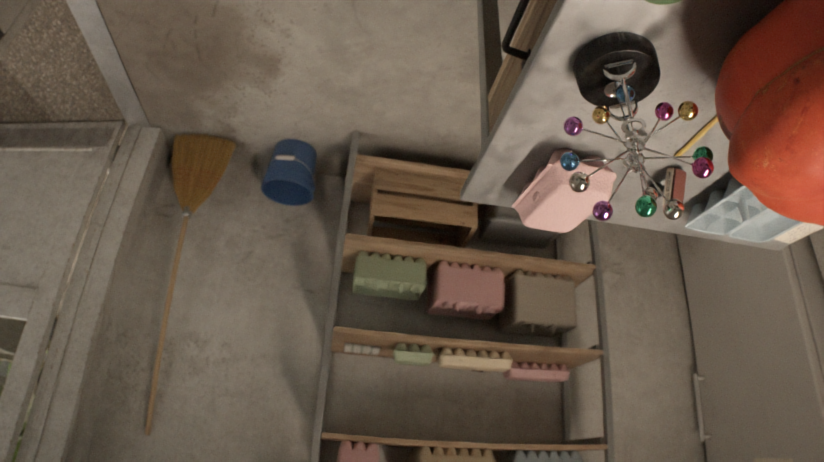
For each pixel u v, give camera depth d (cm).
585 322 235.5
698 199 76.5
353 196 236.7
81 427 165.1
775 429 172.6
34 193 192.6
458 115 198.1
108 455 172.5
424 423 202.0
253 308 210.9
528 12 66.6
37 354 159.1
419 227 242.6
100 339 176.6
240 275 216.3
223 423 187.5
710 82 52.3
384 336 175.3
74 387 160.6
